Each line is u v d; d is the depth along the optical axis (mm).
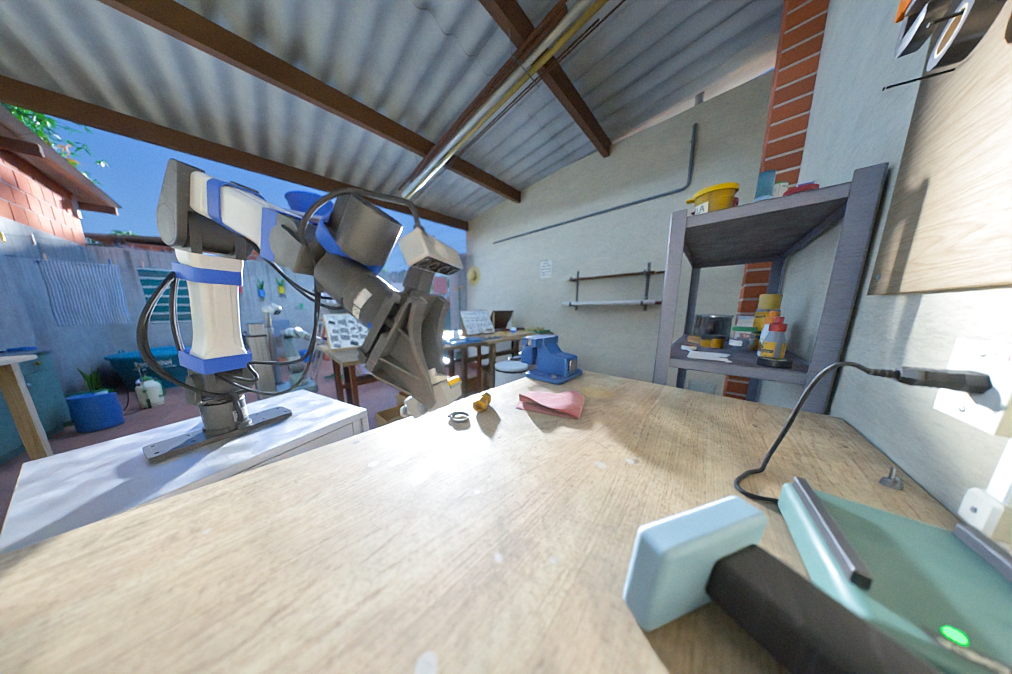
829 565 153
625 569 183
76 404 1941
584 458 328
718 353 718
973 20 215
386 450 351
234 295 390
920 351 292
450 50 1427
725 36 1387
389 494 265
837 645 104
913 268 299
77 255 2936
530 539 211
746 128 1594
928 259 279
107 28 1162
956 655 108
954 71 276
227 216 301
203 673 128
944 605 127
